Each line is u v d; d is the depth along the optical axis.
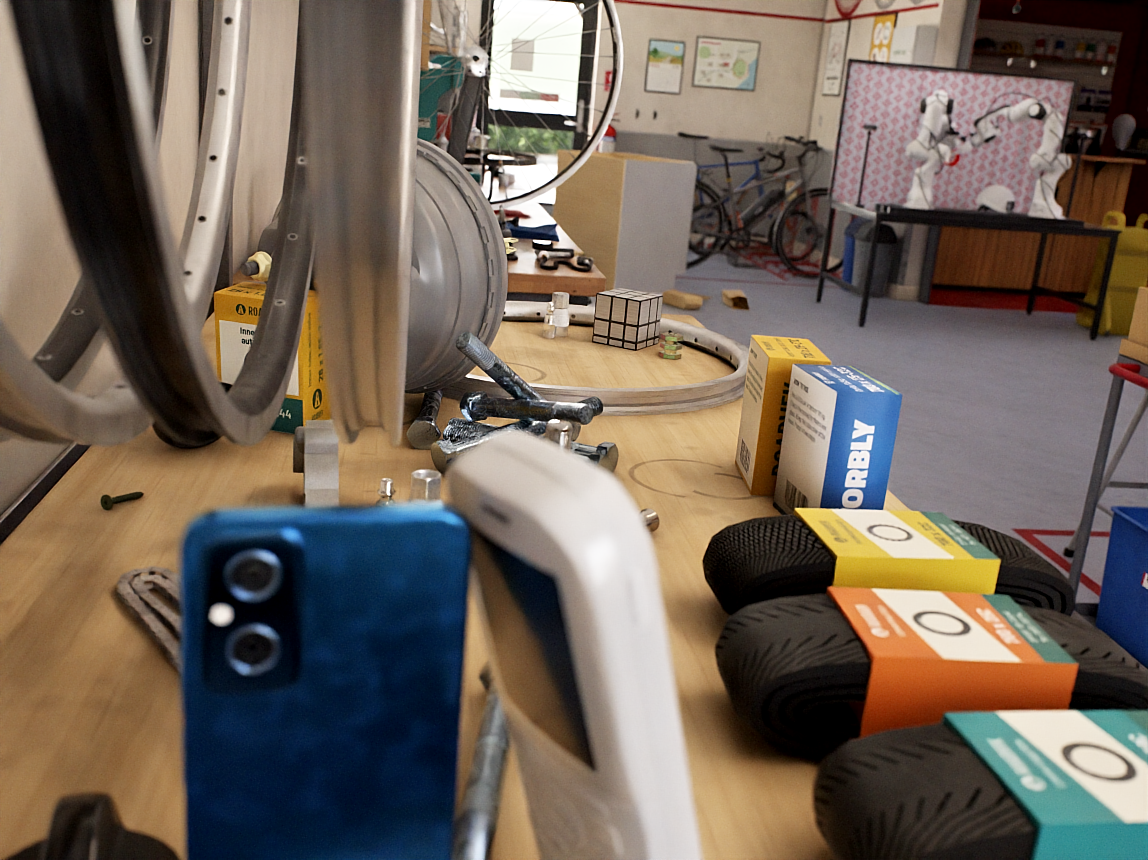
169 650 0.534
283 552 0.291
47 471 0.832
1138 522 2.679
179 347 0.327
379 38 0.253
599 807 0.314
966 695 0.487
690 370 1.204
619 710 0.288
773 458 0.823
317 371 0.886
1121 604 2.622
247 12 0.756
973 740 0.419
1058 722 0.437
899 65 7.543
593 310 1.380
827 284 8.805
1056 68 10.400
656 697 0.295
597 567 0.273
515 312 1.372
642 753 0.297
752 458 0.833
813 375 0.755
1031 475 4.367
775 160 10.401
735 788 0.473
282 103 2.129
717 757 0.495
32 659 0.528
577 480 0.281
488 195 3.766
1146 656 2.530
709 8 9.945
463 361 0.933
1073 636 0.522
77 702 0.496
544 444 0.302
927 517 0.651
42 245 0.808
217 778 0.305
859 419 0.723
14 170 0.746
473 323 0.904
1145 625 2.534
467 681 0.540
